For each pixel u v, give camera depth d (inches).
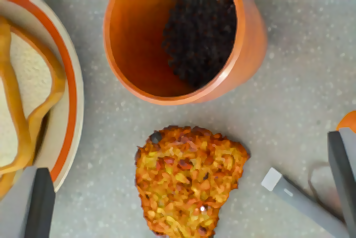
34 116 19.94
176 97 16.36
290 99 18.26
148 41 18.36
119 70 16.95
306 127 18.07
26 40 19.89
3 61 19.82
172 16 18.67
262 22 17.54
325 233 17.80
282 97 18.34
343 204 4.49
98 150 20.43
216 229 18.96
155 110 19.75
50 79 19.64
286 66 18.32
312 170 17.98
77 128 19.81
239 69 16.32
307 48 18.11
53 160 20.17
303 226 18.03
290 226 18.17
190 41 18.36
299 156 18.13
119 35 17.45
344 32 17.74
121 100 20.18
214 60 18.31
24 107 19.97
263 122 18.53
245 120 18.72
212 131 19.08
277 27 18.44
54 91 19.62
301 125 18.13
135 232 19.90
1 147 19.61
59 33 20.12
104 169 20.34
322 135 17.90
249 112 18.68
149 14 18.24
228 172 18.14
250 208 18.60
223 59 18.25
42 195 4.70
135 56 17.86
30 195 4.70
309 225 17.97
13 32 20.05
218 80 15.93
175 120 19.51
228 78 16.13
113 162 20.23
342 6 17.77
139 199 19.88
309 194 18.00
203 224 18.45
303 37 18.16
